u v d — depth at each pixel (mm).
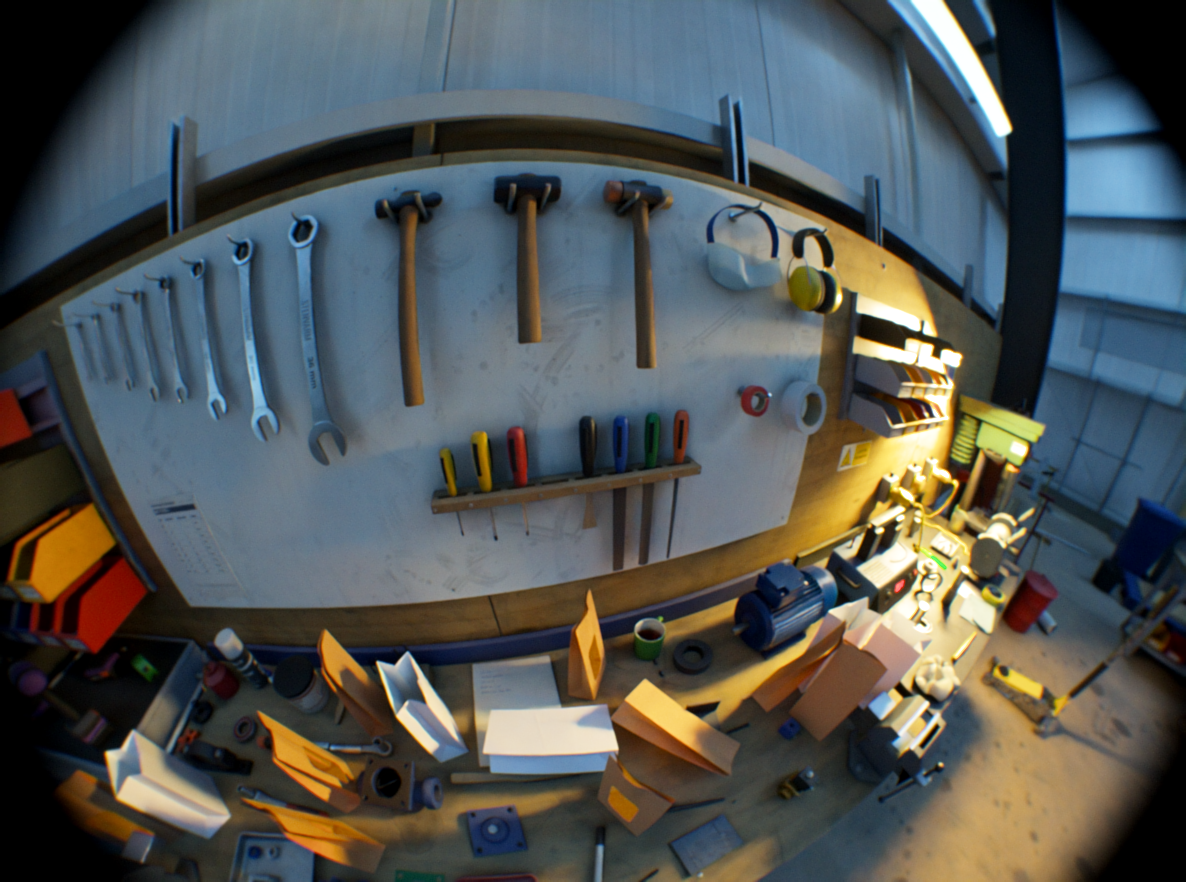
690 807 439
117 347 208
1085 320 1631
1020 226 992
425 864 288
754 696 669
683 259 551
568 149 626
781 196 818
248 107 266
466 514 617
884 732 395
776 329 666
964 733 796
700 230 535
